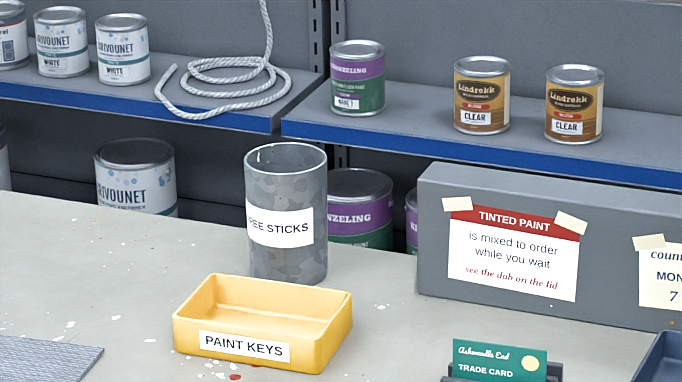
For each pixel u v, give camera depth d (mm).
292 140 3747
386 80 3598
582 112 3236
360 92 3395
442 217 1729
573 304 1711
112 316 1747
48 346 1684
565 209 1674
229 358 1655
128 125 3895
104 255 1874
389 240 3496
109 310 1759
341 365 1648
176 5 3727
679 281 1657
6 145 3819
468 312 1739
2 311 1762
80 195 3938
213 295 1747
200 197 3896
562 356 1655
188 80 3622
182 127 3842
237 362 1658
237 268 1839
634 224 1653
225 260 1857
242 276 1733
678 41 3333
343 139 3377
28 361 1658
